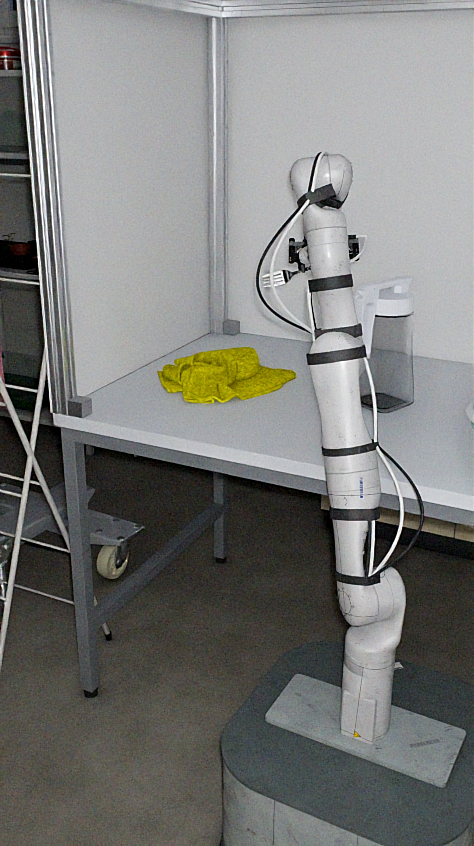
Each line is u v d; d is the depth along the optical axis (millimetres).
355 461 1420
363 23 2022
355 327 1457
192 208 2239
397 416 1821
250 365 2032
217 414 1829
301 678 1707
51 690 2137
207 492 3195
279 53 2135
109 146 1861
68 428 1842
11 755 1928
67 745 1958
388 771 1487
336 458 1430
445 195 2068
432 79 1994
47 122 1604
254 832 1490
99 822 1752
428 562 2724
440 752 1517
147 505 3093
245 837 1511
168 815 1769
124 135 1905
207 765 1901
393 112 2059
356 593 1429
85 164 1795
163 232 2126
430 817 1393
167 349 2243
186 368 1994
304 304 2332
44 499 2695
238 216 2333
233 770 1489
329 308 1477
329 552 2781
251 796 1465
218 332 2438
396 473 1549
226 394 1903
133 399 1917
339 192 1439
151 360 2178
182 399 1918
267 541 2848
